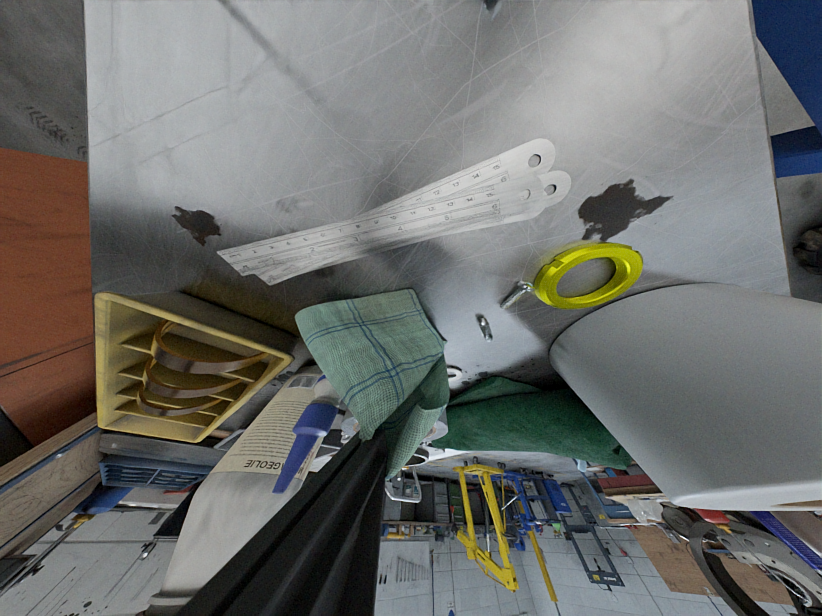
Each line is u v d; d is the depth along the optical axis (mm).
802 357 72
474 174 85
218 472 110
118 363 154
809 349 73
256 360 158
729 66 67
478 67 68
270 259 103
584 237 106
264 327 148
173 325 145
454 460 3762
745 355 80
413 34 64
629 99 73
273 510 106
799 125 665
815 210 836
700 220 100
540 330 155
